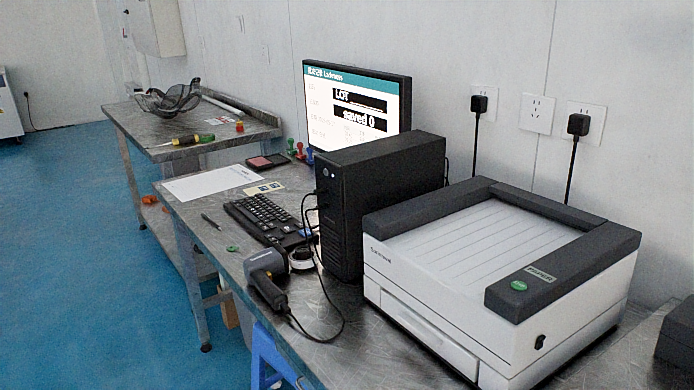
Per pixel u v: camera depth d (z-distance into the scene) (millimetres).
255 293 1024
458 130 1259
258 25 2088
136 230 2975
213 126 2146
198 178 1680
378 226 866
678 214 862
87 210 3290
